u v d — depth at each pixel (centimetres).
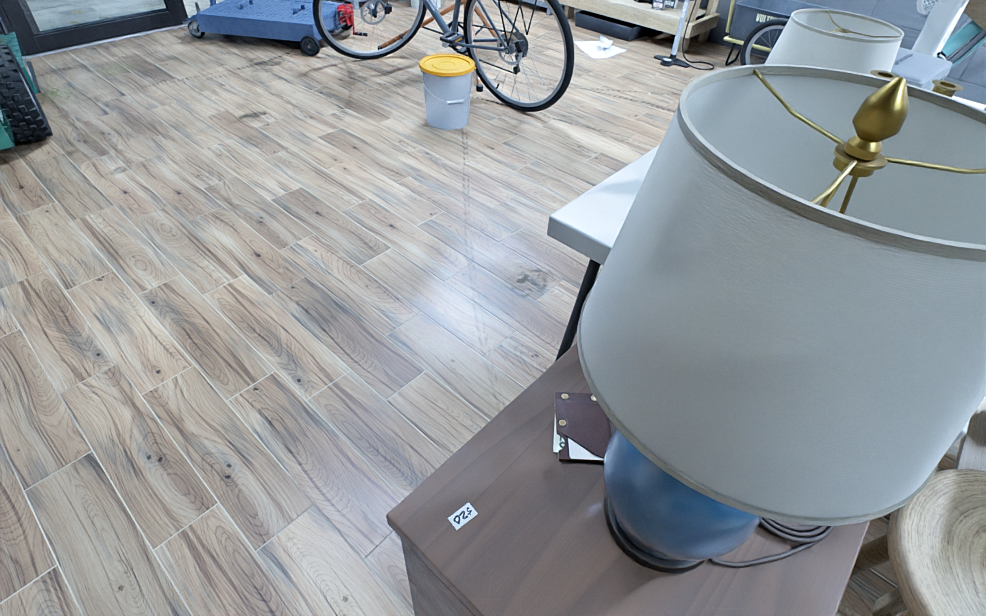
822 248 23.6
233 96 289.3
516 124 277.5
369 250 194.1
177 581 109.5
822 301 24.6
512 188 230.1
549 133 271.4
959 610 54.4
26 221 198.3
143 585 108.6
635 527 50.4
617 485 51.3
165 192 216.6
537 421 69.6
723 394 29.6
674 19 366.3
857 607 111.6
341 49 325.4
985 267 21.8
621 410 36.0
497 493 62.0
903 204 39.1
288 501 123.4
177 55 332.4
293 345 158.8
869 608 111.5
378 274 184.4
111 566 110.9
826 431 27.9
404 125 271.0
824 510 31.4
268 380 148.9
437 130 268.4
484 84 293.9
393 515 59.5
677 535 47.5
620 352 35.3
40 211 203.4
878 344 24.6
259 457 131.3
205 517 119.6
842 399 26.7
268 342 159.2
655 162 33.1
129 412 139.0
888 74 90.9
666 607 53.7
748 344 27.5
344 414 141.8
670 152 30.5
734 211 25.9
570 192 229.9
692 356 30.1
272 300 172.6
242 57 333.9
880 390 26.0
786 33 109.0
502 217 213.4
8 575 108.3
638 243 33.3
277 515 120.8
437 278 184.2
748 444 30.1
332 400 144.9
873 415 26.9
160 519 118.7
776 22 311.0
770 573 56.5
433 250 195.7
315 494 125.0
